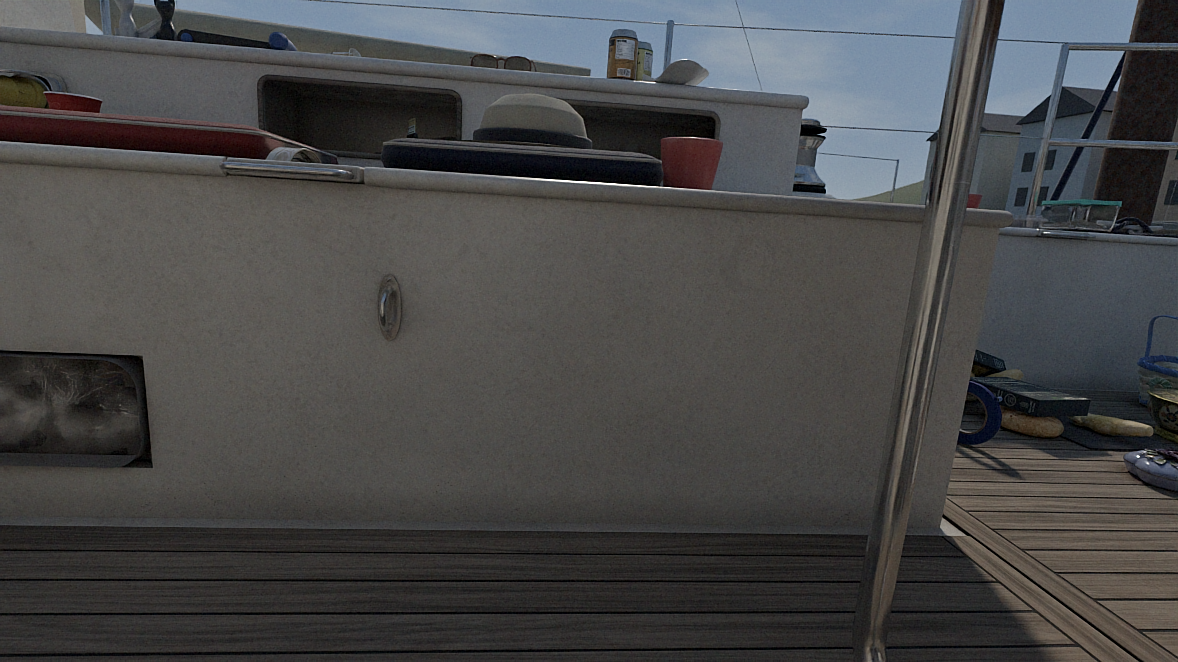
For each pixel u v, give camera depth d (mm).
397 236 685
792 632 587
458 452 745
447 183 667
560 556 691
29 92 1121
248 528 707
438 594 610
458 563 665
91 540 664
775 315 744
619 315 727
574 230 701
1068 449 1163
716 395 759
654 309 729
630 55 1304
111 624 540
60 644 513
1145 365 1485
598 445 759
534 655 534
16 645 508
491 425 741
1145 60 4565
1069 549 781
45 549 644
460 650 536
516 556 685
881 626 466
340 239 680
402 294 699
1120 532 836
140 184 650
